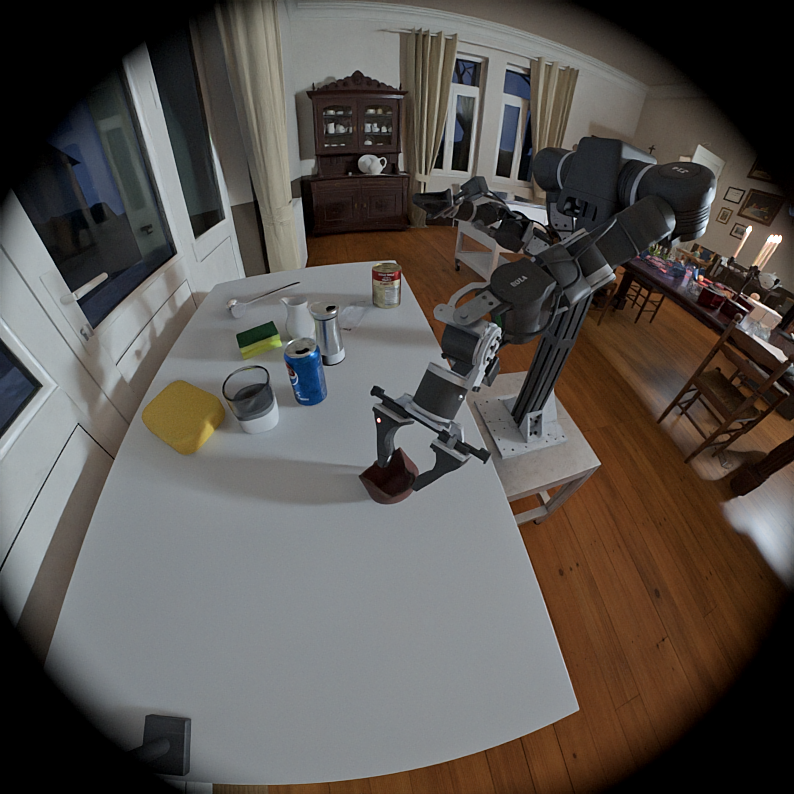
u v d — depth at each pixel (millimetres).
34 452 308
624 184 311
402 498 378
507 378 1018
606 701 584
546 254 297
